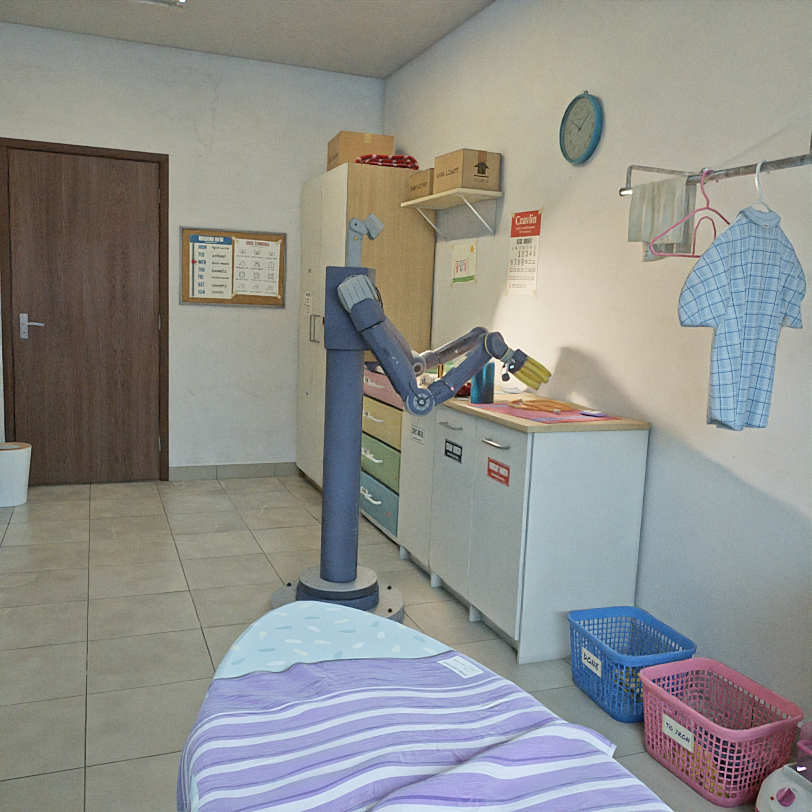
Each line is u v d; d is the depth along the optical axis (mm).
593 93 3127
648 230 2355
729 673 2286
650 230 2350
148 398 5089
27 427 4849
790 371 2257
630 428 2777
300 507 4686
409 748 668
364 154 4830
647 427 2804
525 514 2689
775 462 2310
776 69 2289
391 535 4079
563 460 2702
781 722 1996
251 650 841
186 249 5030
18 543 3820
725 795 2018
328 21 4262
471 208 3853
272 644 858
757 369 2048
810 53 2180
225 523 4297
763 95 2335
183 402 5172
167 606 3138
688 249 2237
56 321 4822
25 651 2701
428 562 3459
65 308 4830
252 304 5235
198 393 5199
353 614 948
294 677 781
